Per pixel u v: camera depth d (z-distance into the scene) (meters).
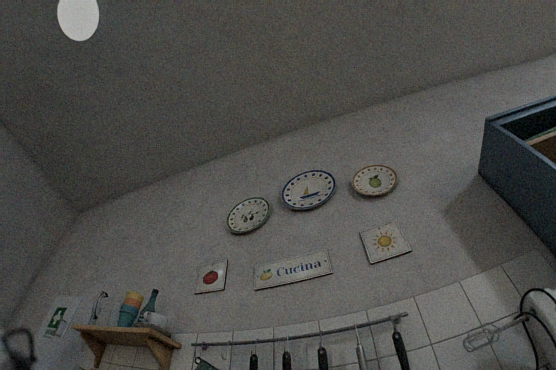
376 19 1.266
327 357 0.564
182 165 1.945
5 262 1.395
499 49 1.270
